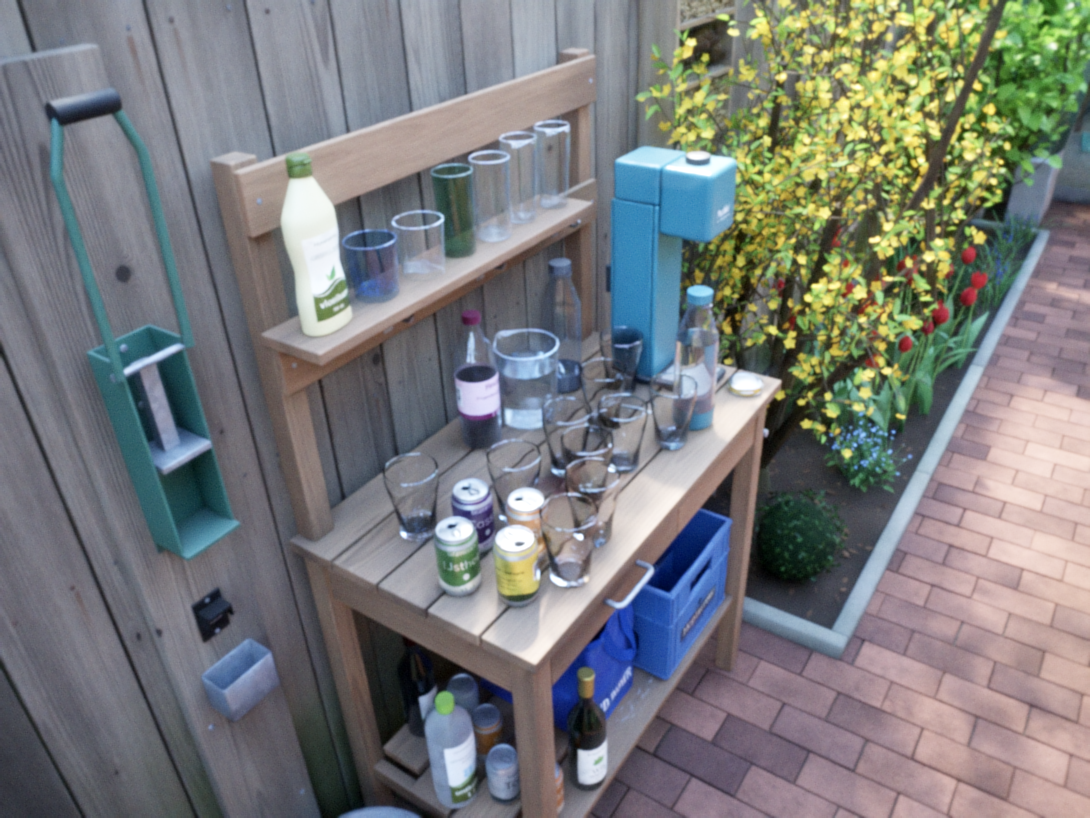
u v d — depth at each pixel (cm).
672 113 206.7
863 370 323.6
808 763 204.4
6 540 109.1
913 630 238.7
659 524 148.0
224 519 126.8
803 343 272.7
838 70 331.1
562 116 179.4
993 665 228.2
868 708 217.0
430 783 173.2
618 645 176.3
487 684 191.5
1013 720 212.0
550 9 172.4
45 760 122.5
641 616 185.9
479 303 179.5
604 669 173.6
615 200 170.1
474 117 148.0
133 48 105.5
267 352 127.8
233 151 121.4
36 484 110.4
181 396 117.5
